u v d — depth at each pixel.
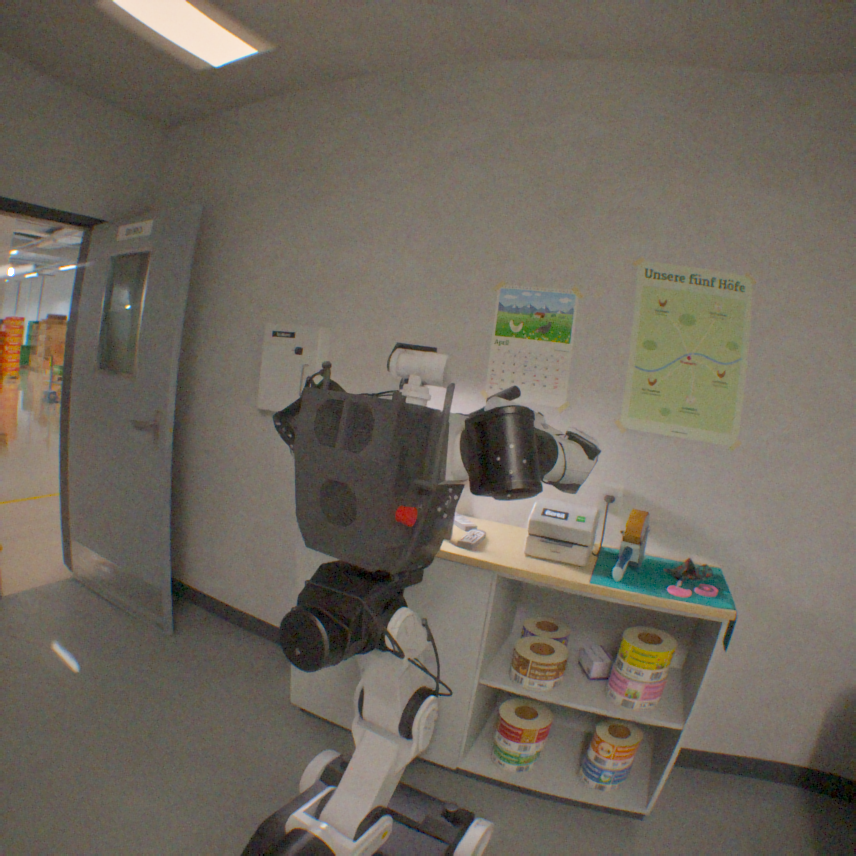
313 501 0.889
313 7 1.464
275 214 2.265
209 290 2.451
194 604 2.622
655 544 1.696
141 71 1.841
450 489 0.935
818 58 1.235
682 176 1.568
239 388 2.389
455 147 1.900
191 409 2.534
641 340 1.679
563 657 1.521
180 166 2.550
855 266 1.328
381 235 2.050
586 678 1.585
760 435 1.533
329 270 2.156
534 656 1.518
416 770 1.636
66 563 2.653
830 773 1.399
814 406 1.443
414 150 1.971
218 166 2.419
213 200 2.433
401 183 2.002
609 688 1.461
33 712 1.411
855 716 1.367
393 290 2.041
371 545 0.841
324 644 0.802
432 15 1.504
